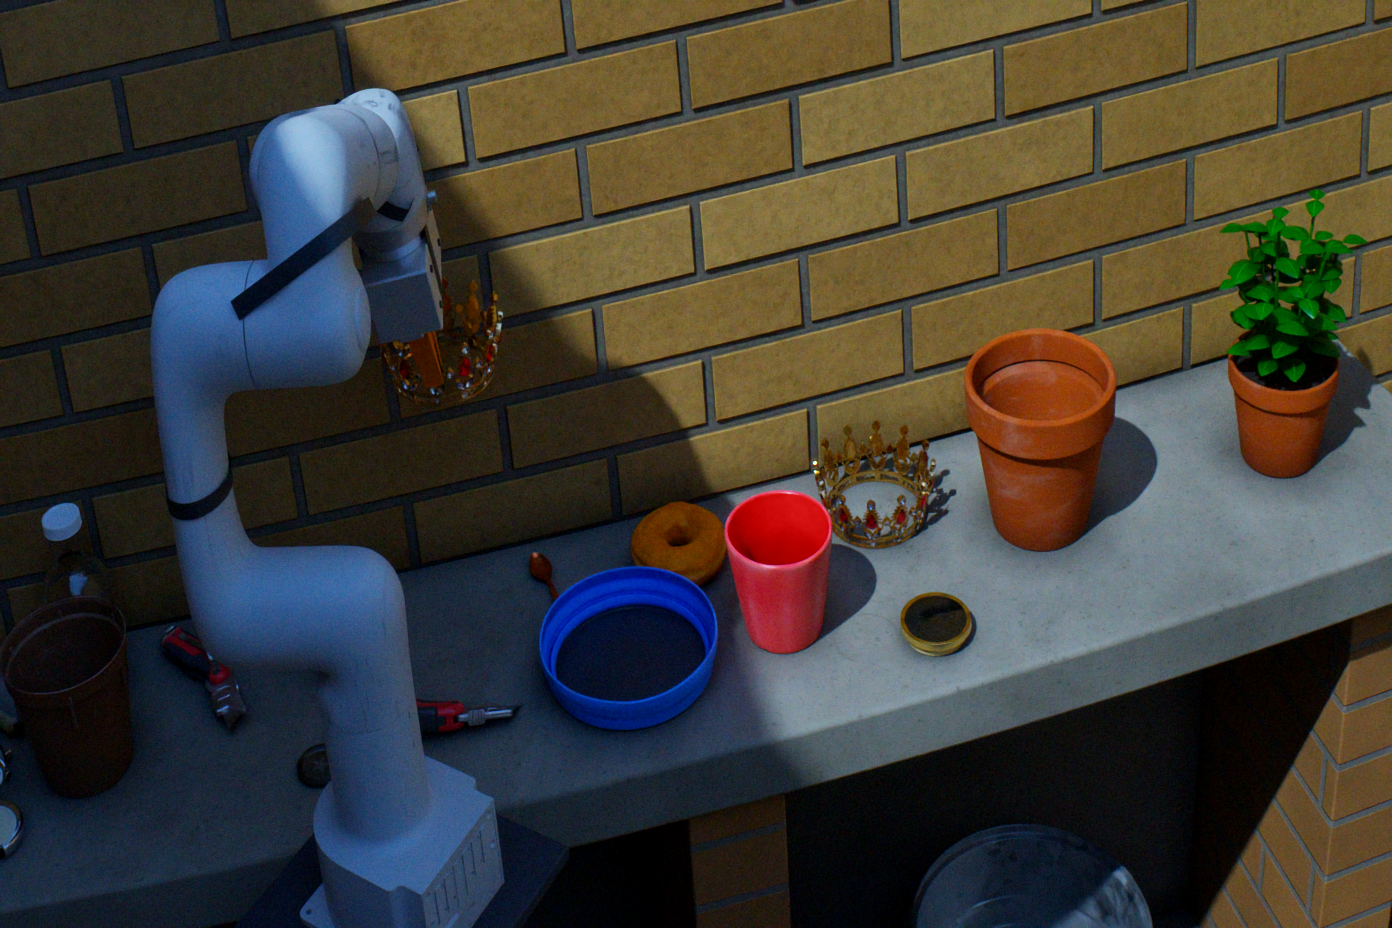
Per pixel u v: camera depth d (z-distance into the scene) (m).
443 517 1.859
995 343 1.744
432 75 1.726
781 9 1.737
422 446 1.835
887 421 1.867
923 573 1.697
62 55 1.696
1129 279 1.846
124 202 1.738
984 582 1.665
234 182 1.742
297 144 1.281
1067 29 1.766
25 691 1.606
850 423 1.864
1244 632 1.568
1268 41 1.784
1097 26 1.764
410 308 1.547
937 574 1.691
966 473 1.814
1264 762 1.850
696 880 1.640
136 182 1.734
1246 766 1.897
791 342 1.833
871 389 1.859
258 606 1.330
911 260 1.819
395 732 1.345
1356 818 1.701
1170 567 1.619
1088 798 2.034
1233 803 1.939
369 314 1.305
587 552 1.836
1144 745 2.020
